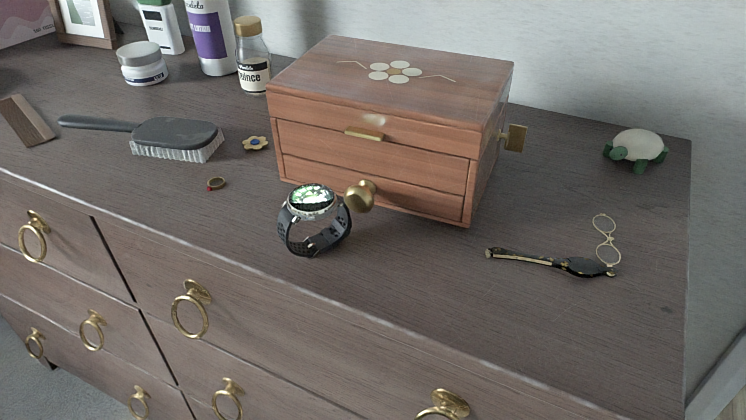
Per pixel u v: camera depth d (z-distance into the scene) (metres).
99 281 0.743
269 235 0.524
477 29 0.720
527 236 0.518
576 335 0.424
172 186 0.592
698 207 0.728
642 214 0.542
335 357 0.545
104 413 1.236
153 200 0.572
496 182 0.590
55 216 0.671
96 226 0.634
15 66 0.862
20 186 0.629
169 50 0.886
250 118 0.714
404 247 0.508
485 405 0.466
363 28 0.804
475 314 0.442
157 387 0.945
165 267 0.608
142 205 0.566
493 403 0.458
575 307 0.446
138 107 0.743
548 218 0.539
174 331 0.725
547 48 0.691
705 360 0.888
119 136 0.681
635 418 0.367
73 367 1.175
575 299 0.453
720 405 0.919
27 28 0.945
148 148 0.635
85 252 0.699
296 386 0.645
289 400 0.681
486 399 0.459
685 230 0.522
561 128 0.681
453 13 0.722
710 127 0.657
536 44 0.695
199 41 0.783
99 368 1.064
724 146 0.663
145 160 0.635
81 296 0.826
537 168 0.611
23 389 1.289
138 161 0.634
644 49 0.637
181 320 0.687
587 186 0.582
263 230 0.531
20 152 0.653
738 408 1.224
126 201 0.572
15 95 0.771
